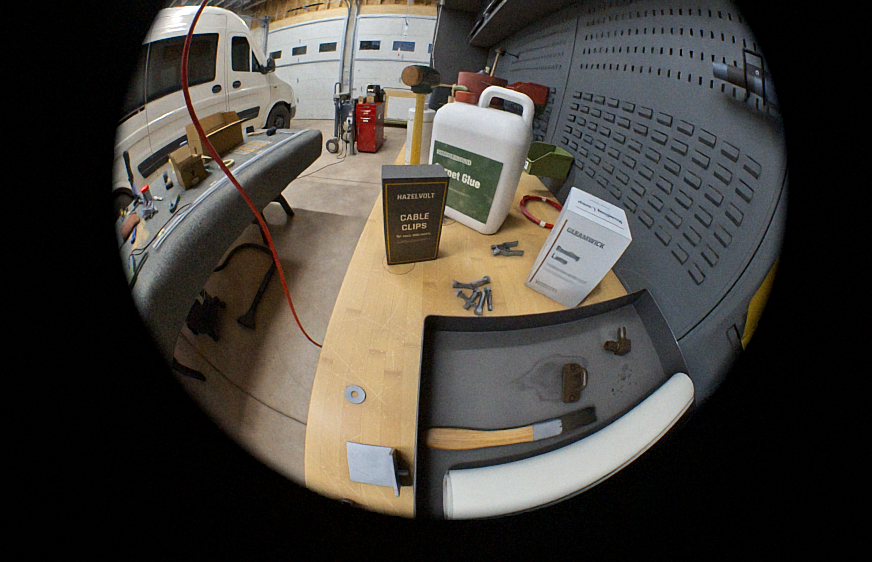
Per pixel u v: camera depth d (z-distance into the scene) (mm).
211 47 892
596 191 421
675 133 202
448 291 276
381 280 273
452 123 356
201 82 952
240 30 1288
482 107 367
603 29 341
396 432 89
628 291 266
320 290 1027
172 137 674
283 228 1387
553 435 73
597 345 184
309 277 1082
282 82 2781
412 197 252
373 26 3966
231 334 464
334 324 191
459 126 350
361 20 3835
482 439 83
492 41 1316
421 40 4282
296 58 4029
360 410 104
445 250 352
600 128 407
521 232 426
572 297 247
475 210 391
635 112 297
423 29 4140
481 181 362
